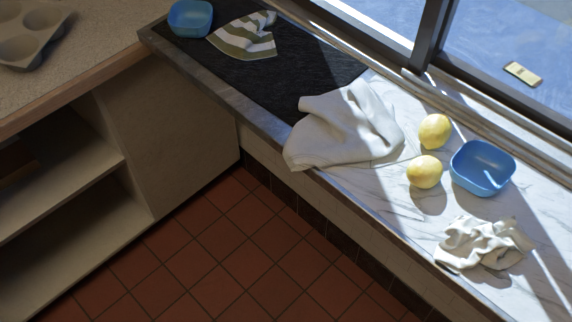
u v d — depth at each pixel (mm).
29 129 1593
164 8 1326
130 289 1819
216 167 1931
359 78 1047
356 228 1668
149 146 1565
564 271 820
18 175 1467
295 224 1952
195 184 1896
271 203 2011
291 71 1103
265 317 1744
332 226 1791
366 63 1115
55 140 1564
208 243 1915
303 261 1861
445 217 882
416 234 864
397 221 880
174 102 1524
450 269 826
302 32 1176
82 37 1266
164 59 1175
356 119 999
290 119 1022
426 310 1644
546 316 778
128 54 1234
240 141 1966
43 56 1228
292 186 1854
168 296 1799
